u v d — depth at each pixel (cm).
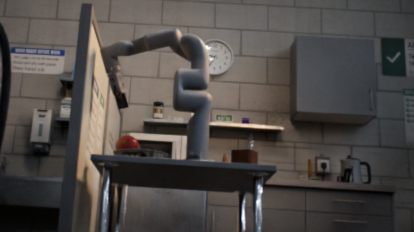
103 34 564.4
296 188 466.1
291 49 551.0
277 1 572.1
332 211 461.0
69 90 549.5
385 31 562.6
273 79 550.6
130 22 567.5
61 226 294.2
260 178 300.2
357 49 526.4
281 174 526.5
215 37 562.6
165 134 537.5
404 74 550.4
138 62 556.3
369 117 515.3
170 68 554.6
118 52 350.7
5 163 524.7
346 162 504.4
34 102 546.7
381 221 458.6
